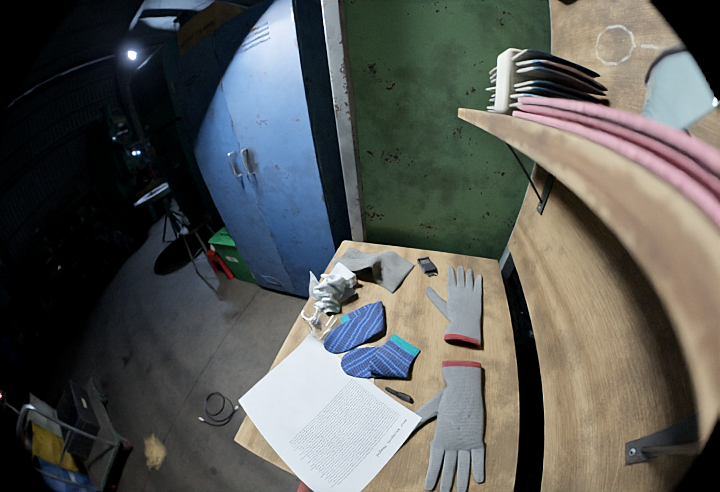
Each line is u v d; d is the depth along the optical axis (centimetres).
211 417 84.3
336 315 46.5
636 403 5.9
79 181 174.8
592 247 18.5
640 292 9.5
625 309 11.4
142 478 37.7
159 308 149.9
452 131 40.8
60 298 144.9
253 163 80.1
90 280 202.9
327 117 72.4
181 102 62.0
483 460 20.7
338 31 27.5
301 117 61.8
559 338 23.0
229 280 173.9
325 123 72.1
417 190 54.1
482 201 50.0
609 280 14.7
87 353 95.1
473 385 29.6
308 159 73.1
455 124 39.4
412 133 44.1
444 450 23.5
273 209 96.0
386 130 45.3
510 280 79.6
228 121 67.3
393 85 37.2
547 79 13.0
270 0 30.3
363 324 42.8
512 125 9.9
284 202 91.1
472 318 40.1
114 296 165.5
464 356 36.1
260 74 51.7
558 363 21.5
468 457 21.7
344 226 110.0
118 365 96.8
